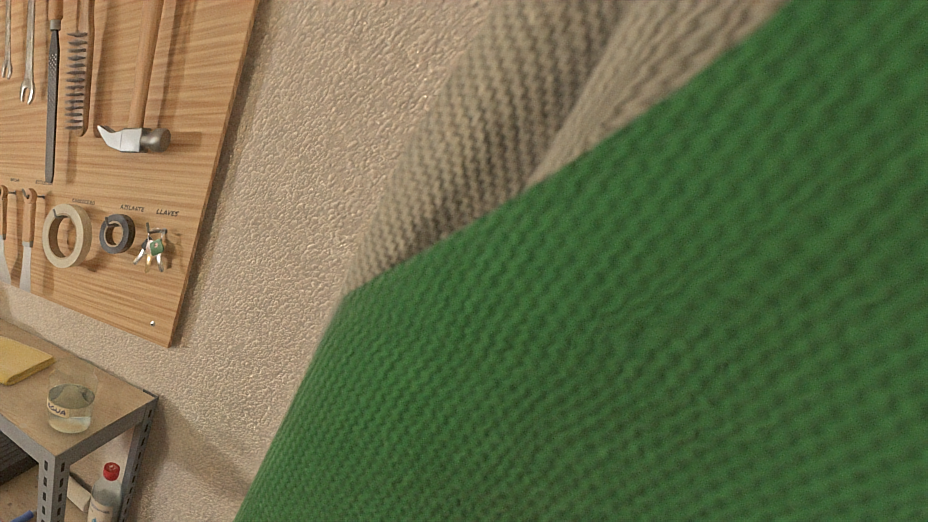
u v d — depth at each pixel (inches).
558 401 6.30
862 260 4.32
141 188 23.49
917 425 4.46
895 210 4.11
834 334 4.60
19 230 33.98
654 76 6.13
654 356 5.52
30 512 37.95
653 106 4.94
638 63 6.16
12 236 35.06
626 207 5.26
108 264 27.54
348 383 8.61
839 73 4.07
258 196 19.79
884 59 3.90
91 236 26.43
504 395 6.69
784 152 4.39
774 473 5.25
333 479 9.31
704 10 5.66
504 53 7.32
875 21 3.89
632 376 5.72
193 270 23.91
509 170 7.89
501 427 6.87
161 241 22.53
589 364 5.93
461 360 6.95
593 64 6.84
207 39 18.20
